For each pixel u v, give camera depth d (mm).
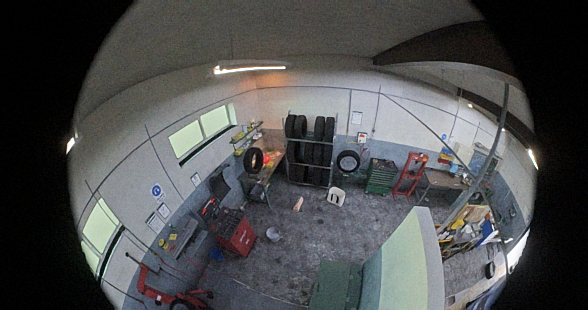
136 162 951
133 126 832
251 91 3157
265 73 3033
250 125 3191
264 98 3445
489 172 2105
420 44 564
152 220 1165
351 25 705
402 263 756
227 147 2758
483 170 315
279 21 672
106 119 394
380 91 2614
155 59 500
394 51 1107
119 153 678
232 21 516
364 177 3568
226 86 2329
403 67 2108
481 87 611
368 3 335
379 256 1231
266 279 2139
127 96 618
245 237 2442
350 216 3294
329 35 1057
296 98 3257
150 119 1068
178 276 1388
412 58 754
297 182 4178
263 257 2520
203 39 642
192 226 1625
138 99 799
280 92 3256
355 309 1074
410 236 790
